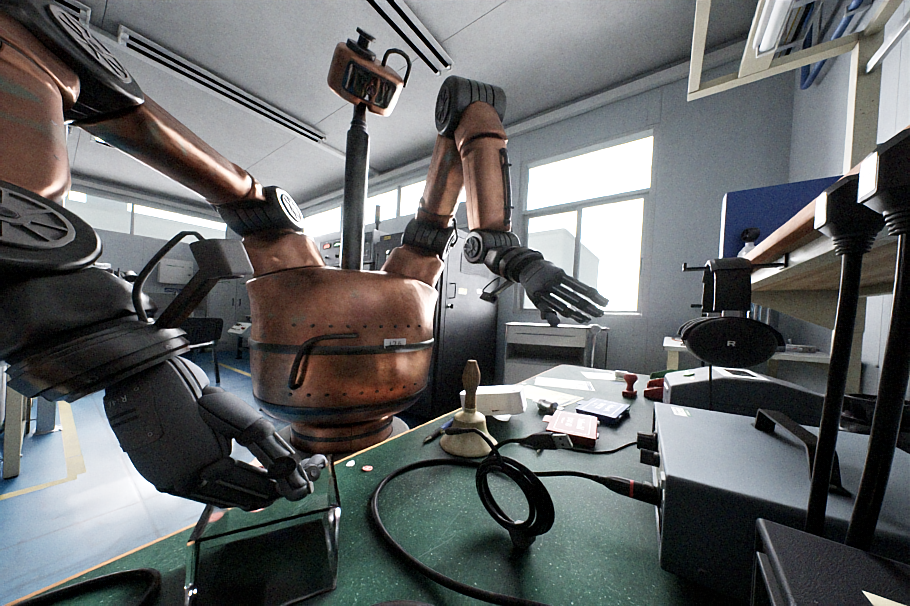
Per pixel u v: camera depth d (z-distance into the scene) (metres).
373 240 2.172
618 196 1.926
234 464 0.154
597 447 0.425
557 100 2.112
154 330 0.154
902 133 0.110
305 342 0.460
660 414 0.344
